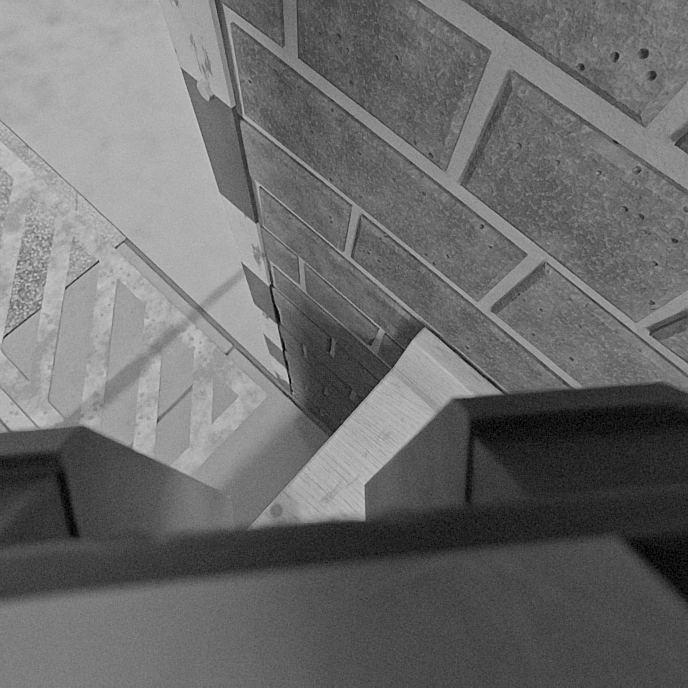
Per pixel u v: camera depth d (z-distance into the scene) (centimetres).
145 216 147.5
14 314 135.0
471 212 23.1
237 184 41.4
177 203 149.6
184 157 155.3
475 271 26.1
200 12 25.8
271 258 52.1
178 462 125.0
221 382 132.5
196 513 8.8
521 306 25.5
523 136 17.5
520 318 26.4
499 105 17.4
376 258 33.7
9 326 133.8
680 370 20.9
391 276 34.0
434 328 35.4
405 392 42.5
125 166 152.8
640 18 12.4
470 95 18.0
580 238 19.0
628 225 17.0
